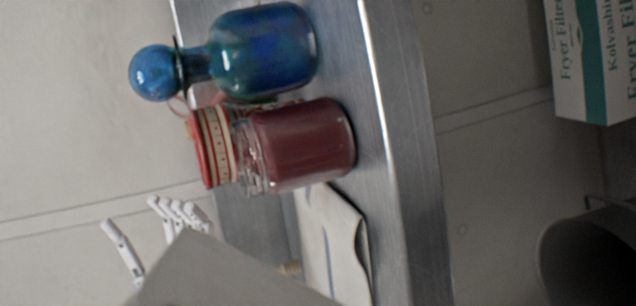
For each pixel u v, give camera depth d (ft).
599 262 2.180
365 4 0.915
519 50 2.457
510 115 2.449
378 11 0.918
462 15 2.407
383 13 0.920
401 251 0.936
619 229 1.707
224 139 1.271
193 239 0.256
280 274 0.269
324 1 1.103
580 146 2.520
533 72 2.470
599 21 1.692
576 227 2.144
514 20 2.453
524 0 2.463
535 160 2.474
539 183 2.480
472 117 2.416
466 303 2.421
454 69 2.400
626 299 2.054
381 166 0.965
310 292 0.262
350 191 1.189
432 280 0.937
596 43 1.723
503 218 2.447
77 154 2.158
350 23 0.980
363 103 0.999
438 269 0.938
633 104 1.752
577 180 2.519
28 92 2.130
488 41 2.429
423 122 0.931
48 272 2.138
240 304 0.199
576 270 2.171
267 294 0.227
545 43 2.482
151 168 2.201
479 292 2.431
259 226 2.159
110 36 2.178
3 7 2.115
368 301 1.148
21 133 2.125
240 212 2.148
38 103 2.136
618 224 1.737
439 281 0.939
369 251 1.124
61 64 2.149
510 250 2.456
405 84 0.926
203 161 1.254
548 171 2.488
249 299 0.209
